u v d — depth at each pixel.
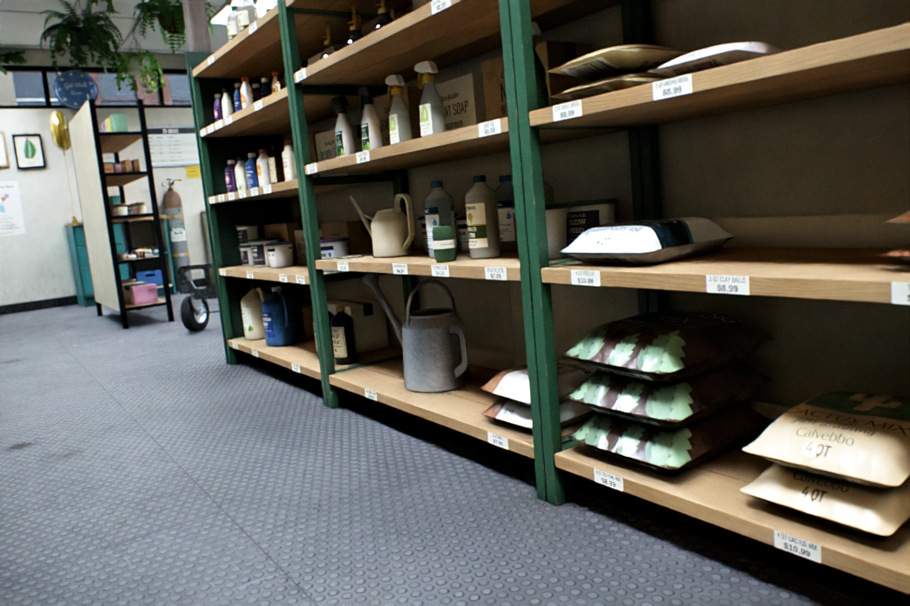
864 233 1.384
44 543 1.659
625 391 1.468
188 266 4.689
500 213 2.089
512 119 1.543
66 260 7.556
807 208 1.471
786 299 1.541
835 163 1.409
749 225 1.587
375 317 2.980
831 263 1.196
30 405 3.087
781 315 1.556
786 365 1.565
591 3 1.751
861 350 1.423
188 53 3.414
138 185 7.935
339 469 1.986
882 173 1.339
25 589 1.443
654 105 1.307
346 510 1.706
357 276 2.684
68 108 7.531
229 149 3.560
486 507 1.654
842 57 0.964
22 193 7.276
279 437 2.326
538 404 1.621
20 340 5.192
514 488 1.748
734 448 1.534
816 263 1.213
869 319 1.401
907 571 1.003
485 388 1.856
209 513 1.758
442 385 2.216
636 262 1.417
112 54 6.077
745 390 1.508
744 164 1.574
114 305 5.457
